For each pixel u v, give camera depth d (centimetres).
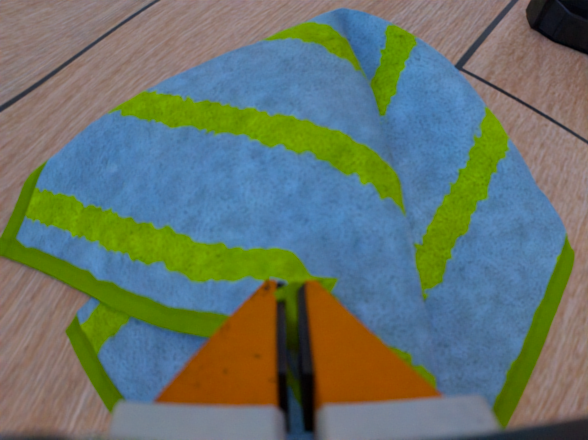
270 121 12.5
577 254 16.4
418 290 12.2
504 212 15.2
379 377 7.3
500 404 12.8
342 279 11.8
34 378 9.3
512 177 15.4
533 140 18.5
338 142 12.5
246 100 12.9
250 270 11.0
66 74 14.0
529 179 15.7
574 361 14.4
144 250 11.0
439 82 15.2
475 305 14.0
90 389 9.9
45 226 10.9
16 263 10.4
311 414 7.8
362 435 5.7
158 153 12.2
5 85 12.9
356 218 12.2
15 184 11.4
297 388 9.3
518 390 13.2
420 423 6.1
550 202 17.2
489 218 15.1
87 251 11.0
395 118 15.5
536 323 14.3
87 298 10.9
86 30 15.3
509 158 15.4
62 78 13.8
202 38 16.6
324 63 13.8
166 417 5.1
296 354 9.1
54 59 14.1
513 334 13.9
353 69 14.4
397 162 15.3
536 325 14.3
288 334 9.0
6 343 9.4
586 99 21.3
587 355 14.6
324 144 12.4
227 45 16.7
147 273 10.8
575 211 17.3
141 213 11.5
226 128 12.4
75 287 10.5
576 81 21.8
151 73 15.1
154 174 11.9
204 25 17.0
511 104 19.2
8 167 11.6
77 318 10.1
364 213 12.2
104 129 11.9
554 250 15.2
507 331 13.9
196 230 11.6
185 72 13.2
